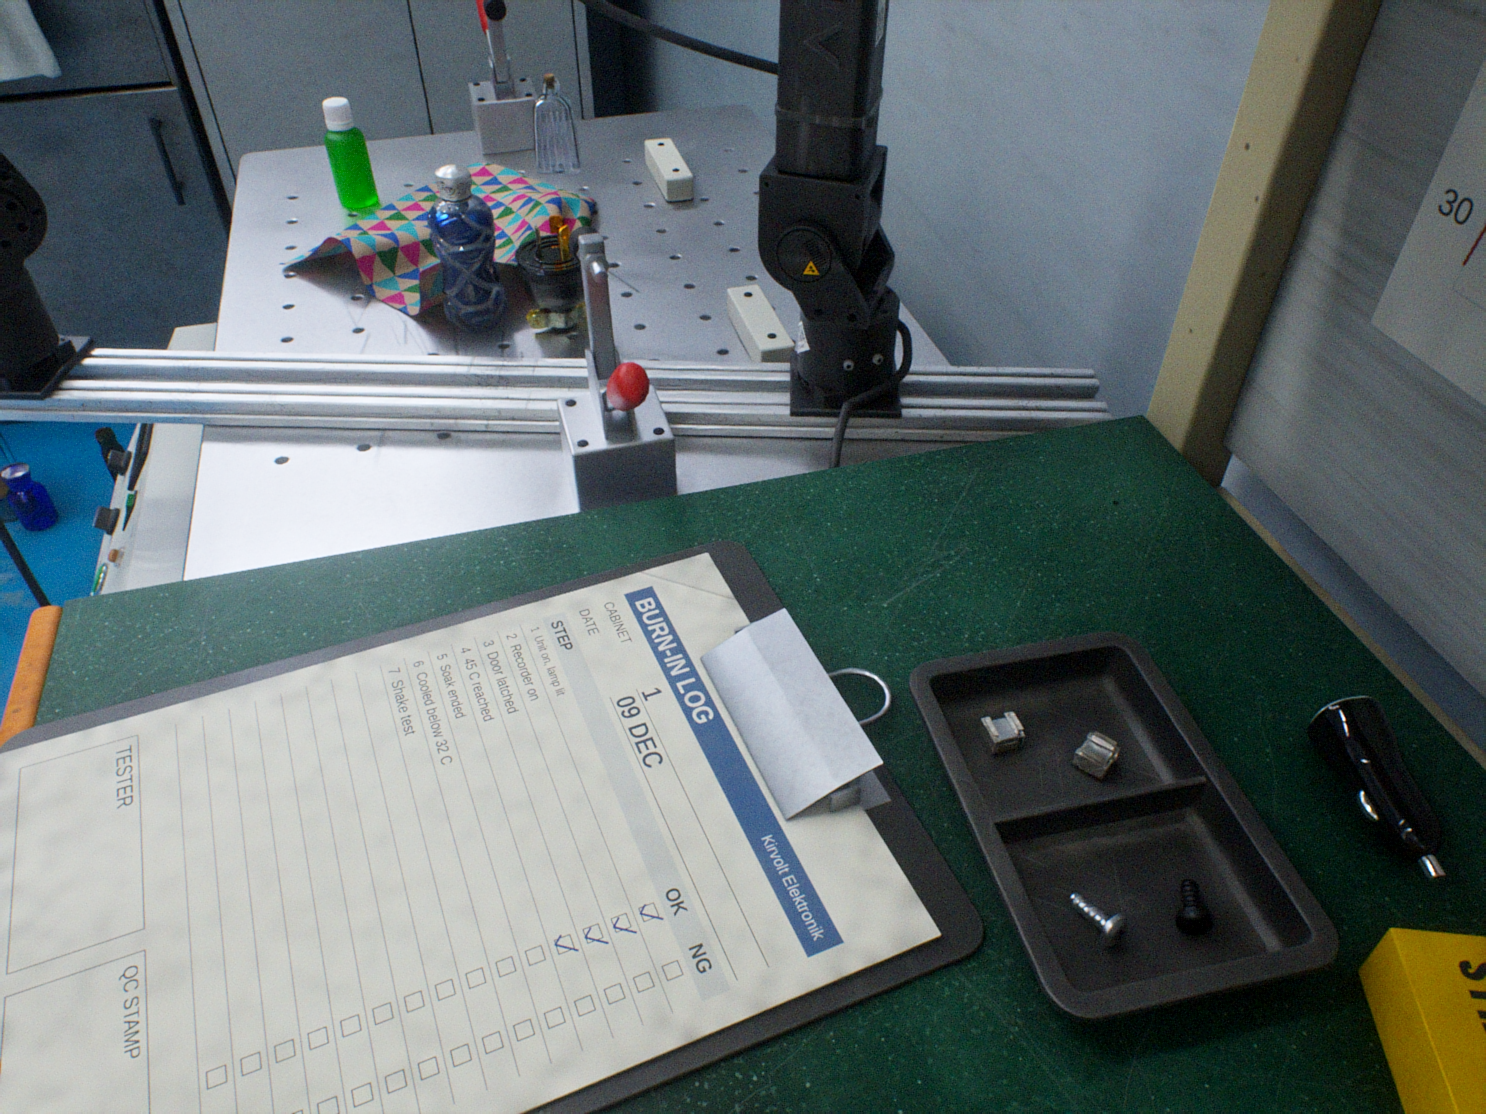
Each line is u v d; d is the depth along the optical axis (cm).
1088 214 75.8
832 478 56.8
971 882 39.4
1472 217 42.2
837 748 41.7
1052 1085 34.2
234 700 45.1
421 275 78.6
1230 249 52.1
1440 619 47.2
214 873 39.2
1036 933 35.6
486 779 42.2
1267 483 56.1
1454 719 53.4
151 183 182.9
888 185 108.5
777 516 54.5
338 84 182.3
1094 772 42.3
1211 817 40.3
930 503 55.3
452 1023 35.2
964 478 56.8
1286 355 53.2
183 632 48.6
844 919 37.8
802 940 37.2
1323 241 49.7
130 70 173.1
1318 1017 35.8
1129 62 68.4
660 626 48.2
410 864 39.5
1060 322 81.8
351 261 89.2
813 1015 35.5
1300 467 53.7
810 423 70.8
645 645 47.4
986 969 37.0
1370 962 36.1
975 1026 35.6
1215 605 49.9
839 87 57.0
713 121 111.6
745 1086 34.2
